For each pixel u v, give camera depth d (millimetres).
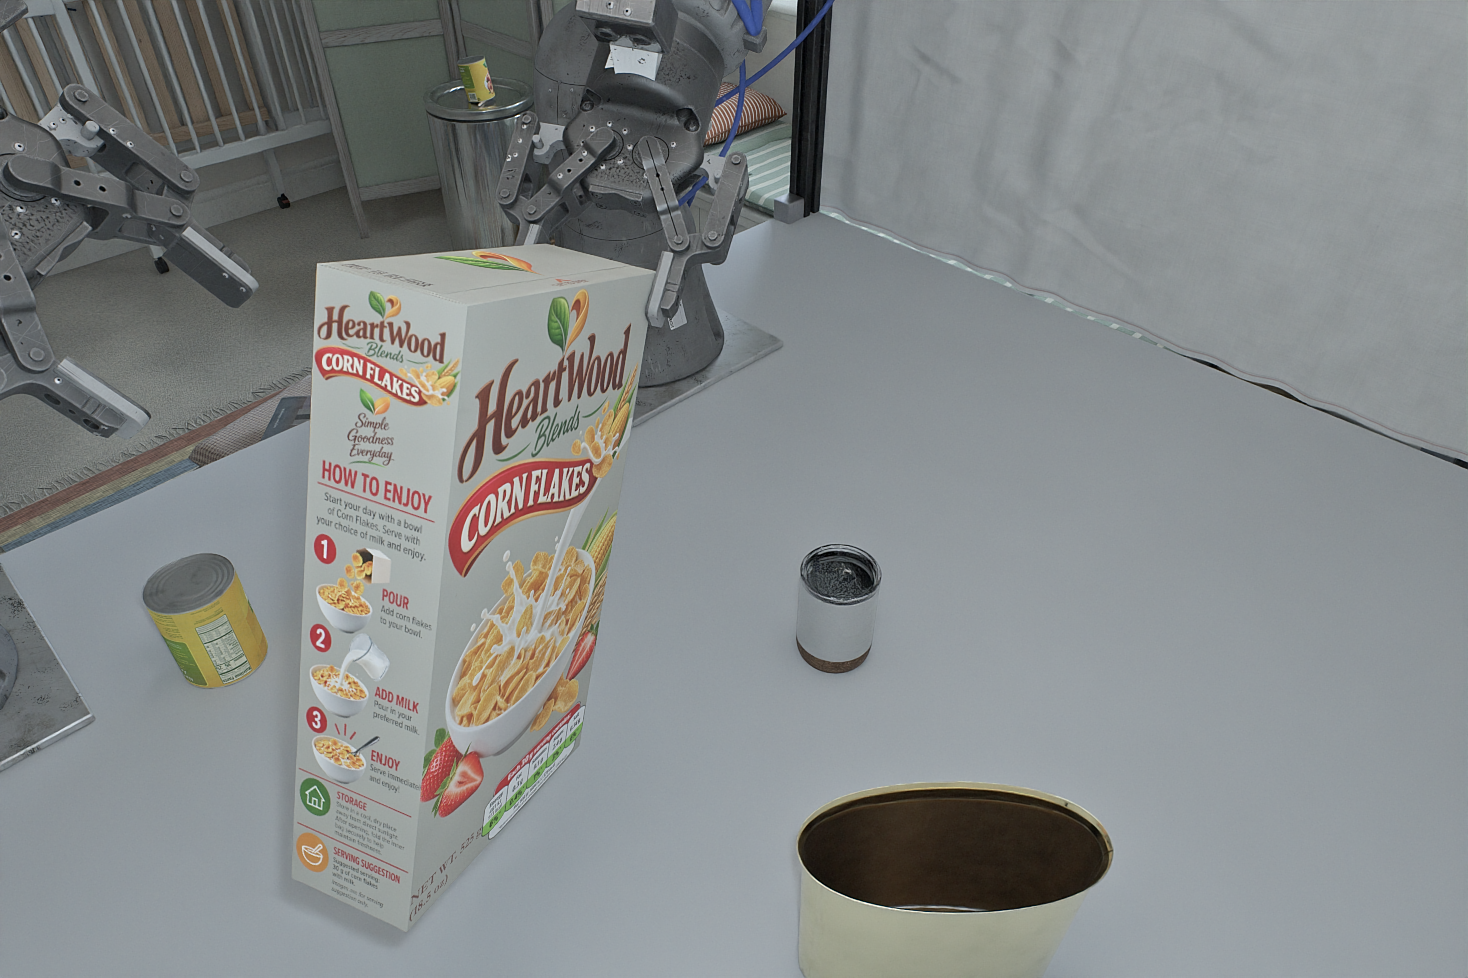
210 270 447
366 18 2992
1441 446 1179
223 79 3038
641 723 873
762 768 838
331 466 419
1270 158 1166
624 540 1058
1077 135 1326
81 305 3008
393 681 441
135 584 1004
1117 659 933
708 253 544
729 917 737
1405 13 1012
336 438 414
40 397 390
